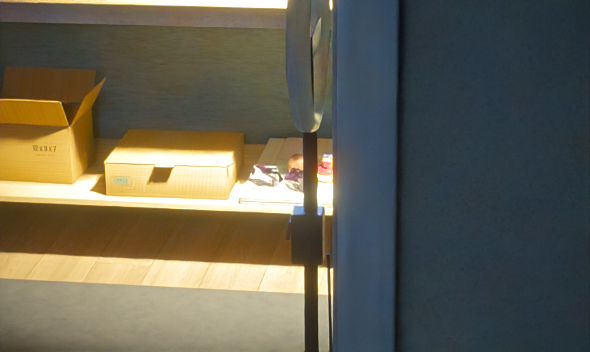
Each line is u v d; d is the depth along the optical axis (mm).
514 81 1490
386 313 1579
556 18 1462
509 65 1485
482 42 1481
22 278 4590
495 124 1508
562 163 1511
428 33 1486
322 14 2271
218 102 5075
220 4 4251
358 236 1560
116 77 5098
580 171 1511
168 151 4680
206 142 4760
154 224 5001
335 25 1497
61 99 4896
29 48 5109
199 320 4283
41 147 4704
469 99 1503
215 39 5001
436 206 1547
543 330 1576
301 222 2224
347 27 1486
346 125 1521
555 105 1492
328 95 5010
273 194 4539
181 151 4679
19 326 4258
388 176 1526
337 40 1495
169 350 4105
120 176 4600
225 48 5007
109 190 4621
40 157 4717
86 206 5166
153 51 5047
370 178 1532
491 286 1568
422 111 1514
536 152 1511
